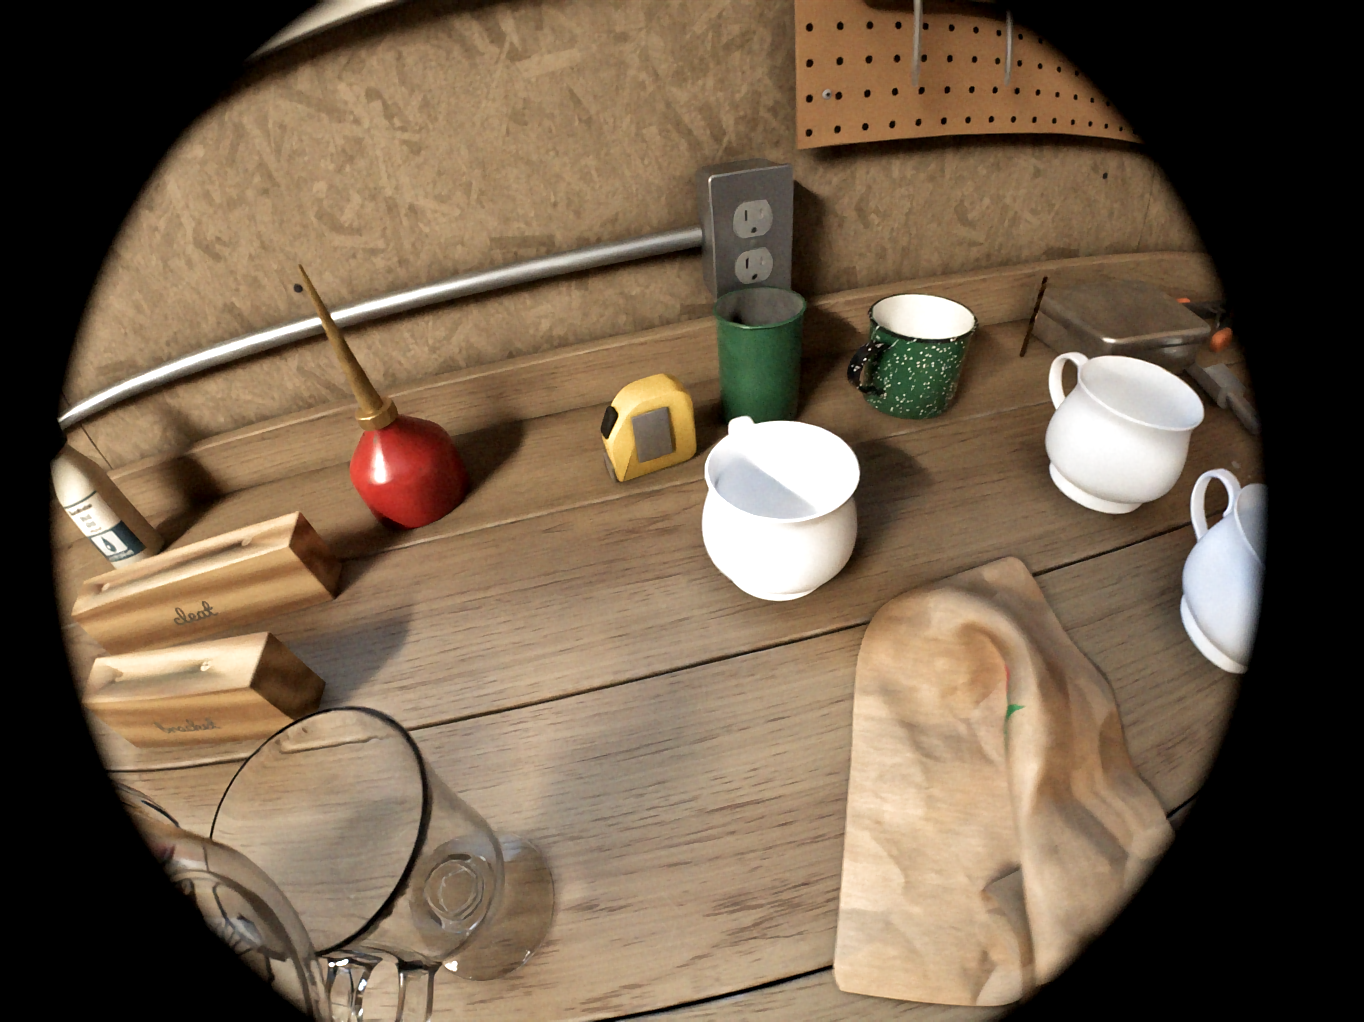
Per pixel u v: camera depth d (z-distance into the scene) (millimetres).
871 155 442
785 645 325
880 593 342
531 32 341
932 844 236
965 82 386
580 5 334
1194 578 270
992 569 327
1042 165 466
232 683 275
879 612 324
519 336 501
